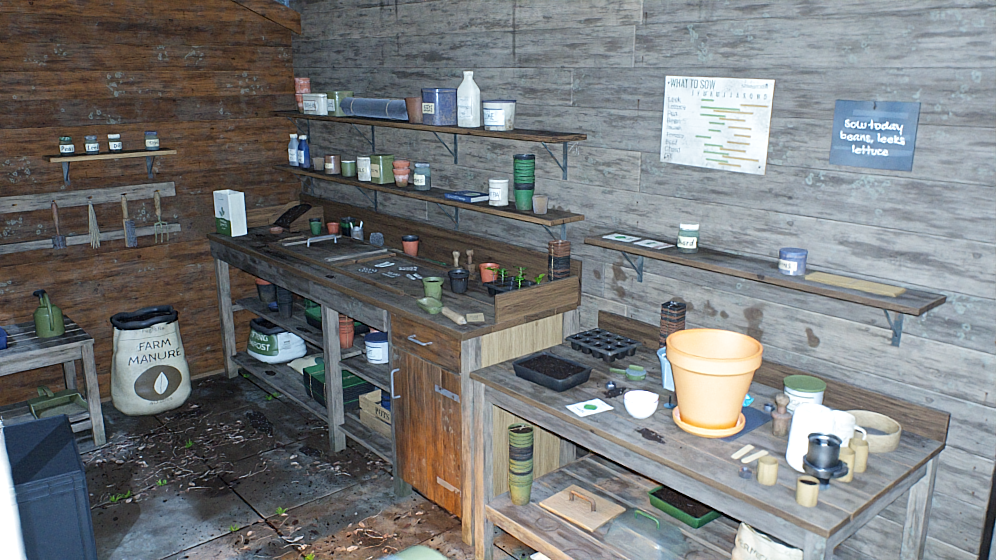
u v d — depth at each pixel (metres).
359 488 3.582
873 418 2.340
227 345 4.792
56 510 2.855
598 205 3.139
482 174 3.643
